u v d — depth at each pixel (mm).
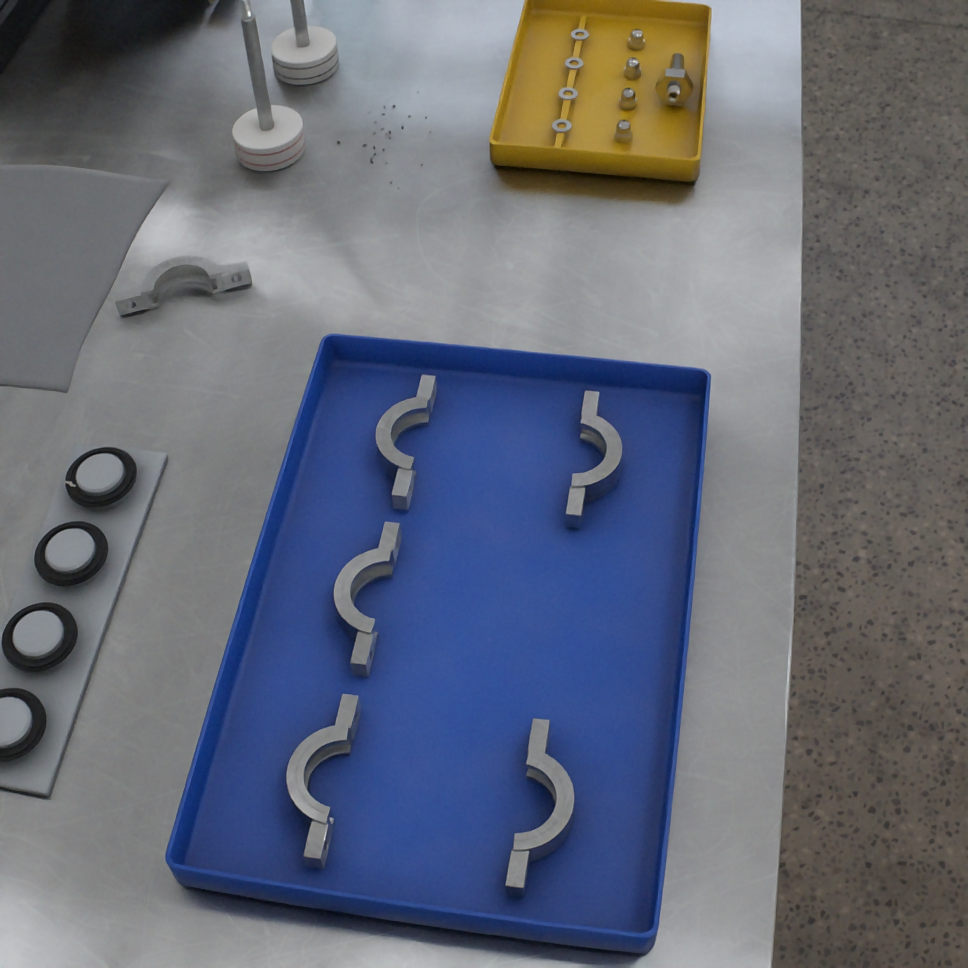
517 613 870
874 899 1610
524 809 790
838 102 2524
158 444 968
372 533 911
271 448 961
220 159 1154
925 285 2225
